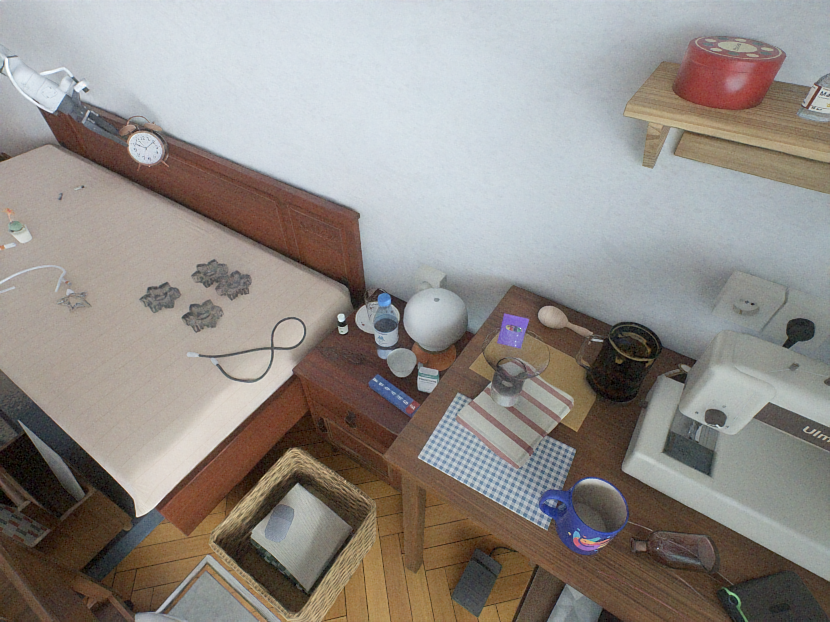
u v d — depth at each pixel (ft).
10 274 4.854
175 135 5.359
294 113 3.978
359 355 4.123
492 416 2.762
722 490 2.213
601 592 2.127
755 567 2.203
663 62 2.225
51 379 3.886
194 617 1.783
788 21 1.920
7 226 5.476
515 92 2.762
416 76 3.078
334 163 4.079
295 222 4.722
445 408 2.830
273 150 4.468
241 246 5.195
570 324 3.238
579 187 2.900
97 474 4.986
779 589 2.091
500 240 3.533
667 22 2.149
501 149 3.050
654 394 2.615
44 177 6.299
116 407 3.689
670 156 2.492
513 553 4.451
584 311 3.490
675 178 2.546
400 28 2.932
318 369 4.011
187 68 4.449
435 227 3.849
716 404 2.057
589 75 2.475
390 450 2.631
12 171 6.416
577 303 3.481
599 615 2.856
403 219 4.013
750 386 1.910
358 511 4.424
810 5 1.857
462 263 3.929
